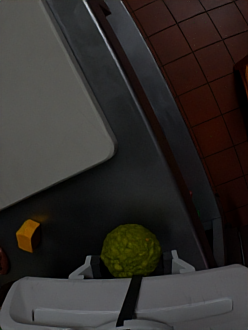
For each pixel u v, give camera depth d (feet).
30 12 0.660
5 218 1.031
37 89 0.732
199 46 3.074
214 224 2.767
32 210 0.953
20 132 0.799
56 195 0.889
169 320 0.440
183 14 2.987
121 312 0.430
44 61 0.697
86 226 0.888
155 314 0.464
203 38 3.019
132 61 2.644
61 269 1.011
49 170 0.805
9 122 0.803
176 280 0.560
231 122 3.252
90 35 0.679
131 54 2.623
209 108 3.296
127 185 0.787
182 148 2.765
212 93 3.221
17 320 0.411
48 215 0.932
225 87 3.137
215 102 3.245
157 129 0.763
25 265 1.095
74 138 0.740
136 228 0.720
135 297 0.488
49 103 0.733
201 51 3.089
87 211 0.865
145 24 3.198
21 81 0.742
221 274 0.551
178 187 0.746
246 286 0.484
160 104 2.697
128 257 0.657
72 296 0.527
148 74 2.637
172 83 3.354
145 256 0.663
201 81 3.220
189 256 0.795
